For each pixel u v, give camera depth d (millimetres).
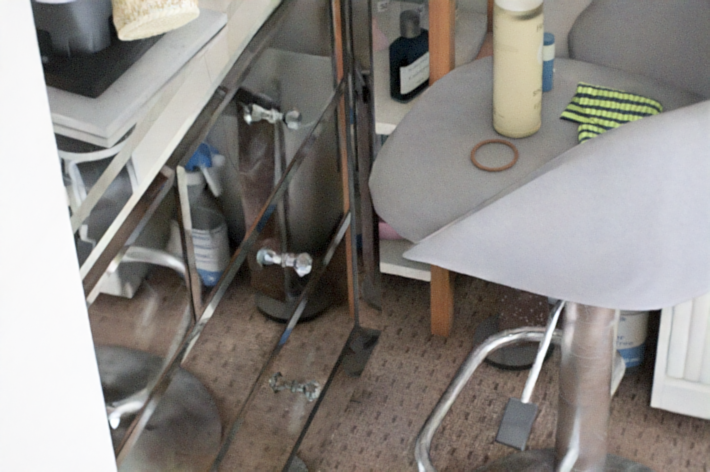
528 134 1721
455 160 1700
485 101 1779
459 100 1786
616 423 2301
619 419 2307
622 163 1407
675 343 2171
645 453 2255
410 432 2302
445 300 2402
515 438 1665
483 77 1819
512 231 1484
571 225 1460
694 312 2128
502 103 1701
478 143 1713
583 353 1838
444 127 1747
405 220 1653
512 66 1666
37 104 754
